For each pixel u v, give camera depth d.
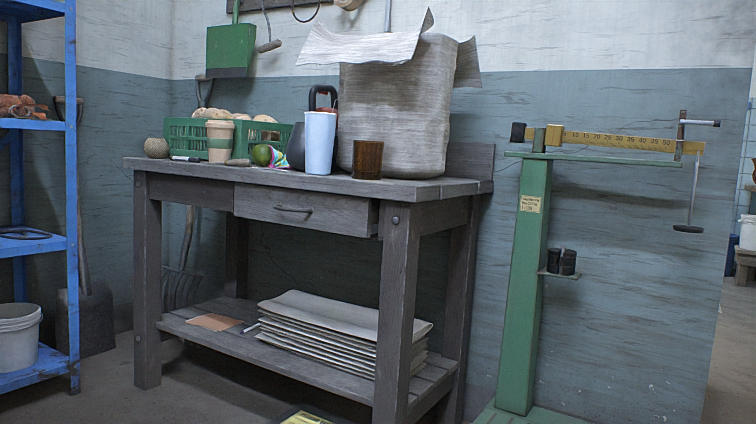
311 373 1.544
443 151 1.449
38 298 2.067
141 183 1.790
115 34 2.216
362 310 1.716
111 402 1.780
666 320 1.457
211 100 2.347
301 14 2.045
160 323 1.874
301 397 1.907
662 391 1.475
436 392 1.584
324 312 1.722
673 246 1.435
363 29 1.903
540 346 1.652
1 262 1.935
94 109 2.177
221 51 2.149
